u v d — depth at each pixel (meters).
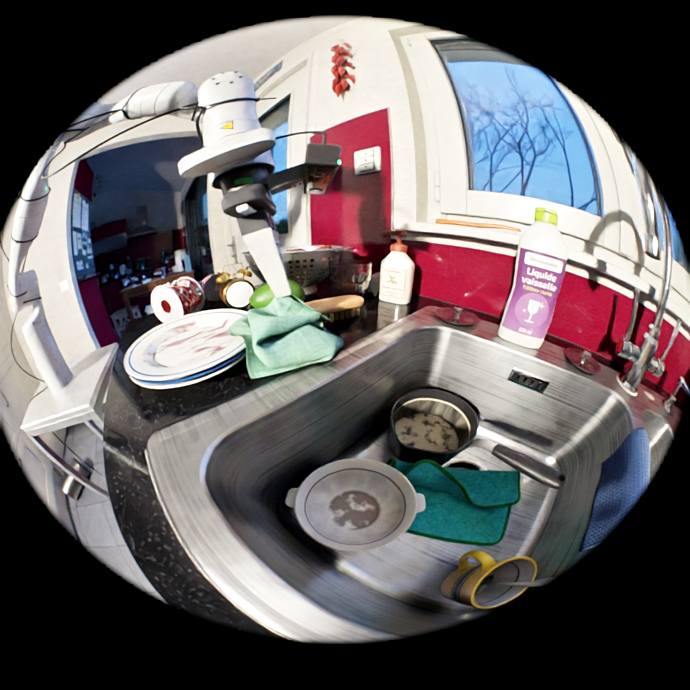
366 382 0.263
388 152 0.368
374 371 0.268
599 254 0.187
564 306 0.255
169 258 3.125
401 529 0.136
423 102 0.256
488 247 0.337
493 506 0.164
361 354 0.254
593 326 0.211
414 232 0.440
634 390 0.089
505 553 0.076
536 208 0.173
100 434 0.379
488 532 0.126
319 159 0.136
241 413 0.163
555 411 0.202
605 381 0.142
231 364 0.206
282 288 0.238
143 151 0.962
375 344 0.276
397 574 0.098
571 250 0.191
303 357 0.221
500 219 0.334
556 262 0.180
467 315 0.357
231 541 0.059
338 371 0.224
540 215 0.171
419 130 0.312
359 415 0.282
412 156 0.343
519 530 0.106
